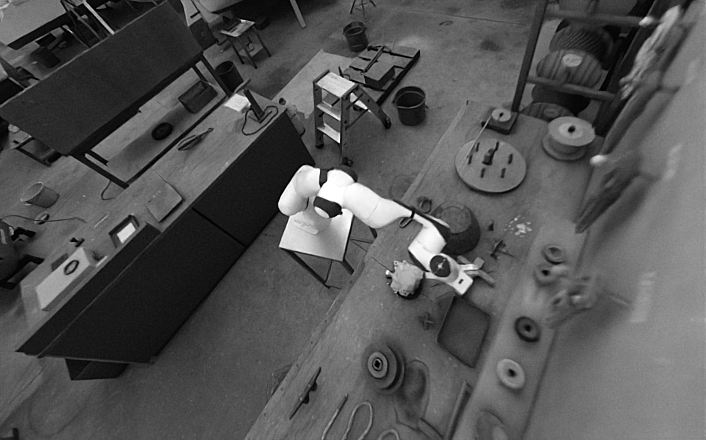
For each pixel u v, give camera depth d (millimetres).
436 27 4073
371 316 1329
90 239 2059
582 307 553
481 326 1203
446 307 1278
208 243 2281
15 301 2994
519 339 898
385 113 3306
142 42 3002
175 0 7817
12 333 2770
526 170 1567
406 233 1521
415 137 2991
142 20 2939
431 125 3034
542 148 1621
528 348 880
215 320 2366
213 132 2455
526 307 941
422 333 1242
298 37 4887
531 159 1598
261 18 5426
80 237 2067
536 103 1907
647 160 761
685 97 694
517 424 791
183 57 3354
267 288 2419
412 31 4160
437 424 1064
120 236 1998
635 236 628
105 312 1837
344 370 1232
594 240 916
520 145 1666
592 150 1543
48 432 2171
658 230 540
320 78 2772
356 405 1153
